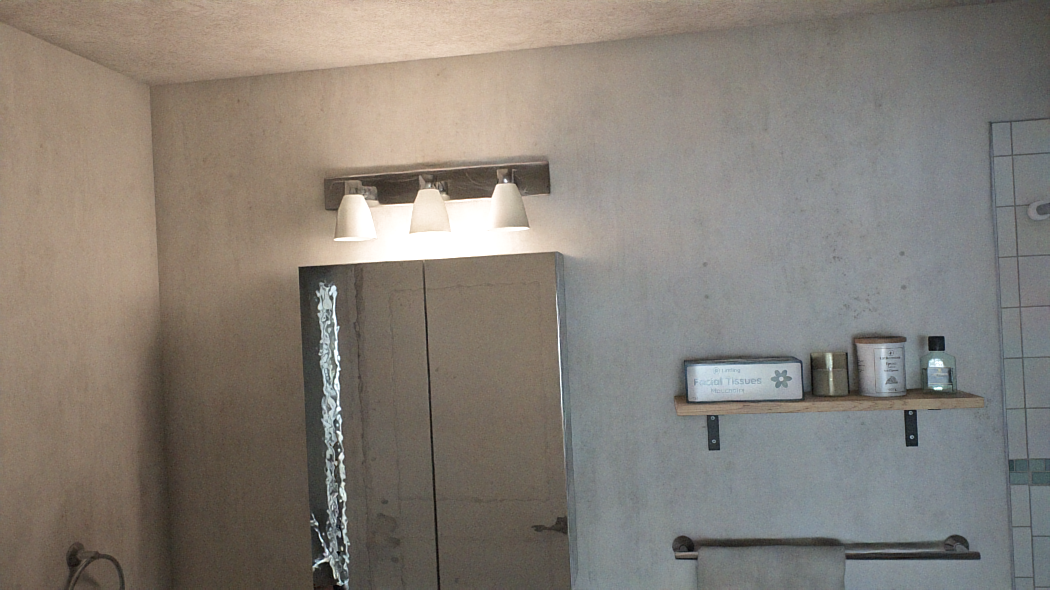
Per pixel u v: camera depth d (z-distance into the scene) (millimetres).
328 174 1850
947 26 1644
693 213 1724
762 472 1704
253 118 1878
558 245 1769
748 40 1705
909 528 1659
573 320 1765
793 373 1554
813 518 1688
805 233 1689
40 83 1569
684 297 1728
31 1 1392
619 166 1748
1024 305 1616
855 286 1674
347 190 1750
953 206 1644
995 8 1630
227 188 1889
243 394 1885
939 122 1647
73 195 1645
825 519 1685
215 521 1897
